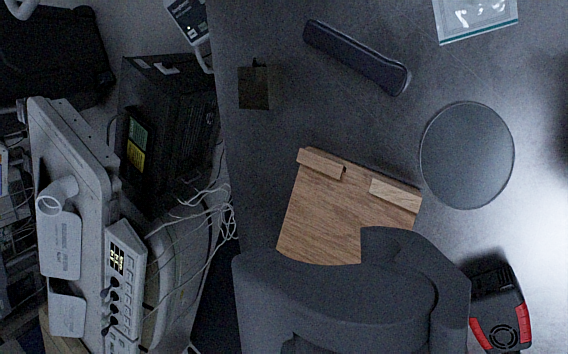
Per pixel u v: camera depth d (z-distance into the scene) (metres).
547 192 0.267
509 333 0.281
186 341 2.355
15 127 1.600
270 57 0.372
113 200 0.838
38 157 1.007
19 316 3.694
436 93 0.295
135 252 0.846
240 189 0.454
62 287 1.273
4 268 1.162
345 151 0.360
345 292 0.106
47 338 1.426
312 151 0.367
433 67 0.289
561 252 0.274
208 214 1.755
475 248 0.316
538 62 0.244
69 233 0.963
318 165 0.342
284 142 0.396
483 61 0.266
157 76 1.147
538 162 0.265
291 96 0.373
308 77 0.356
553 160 0.258
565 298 0.282
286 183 0.412
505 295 0.274
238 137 0.429
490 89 0.269
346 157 0.361
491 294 0.283
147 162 1.212
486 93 0.272
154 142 1.173
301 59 0.354
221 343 2.091
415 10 0.282
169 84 1.142
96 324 1.173
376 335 0.086
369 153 0.347
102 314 1.115
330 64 0.339
